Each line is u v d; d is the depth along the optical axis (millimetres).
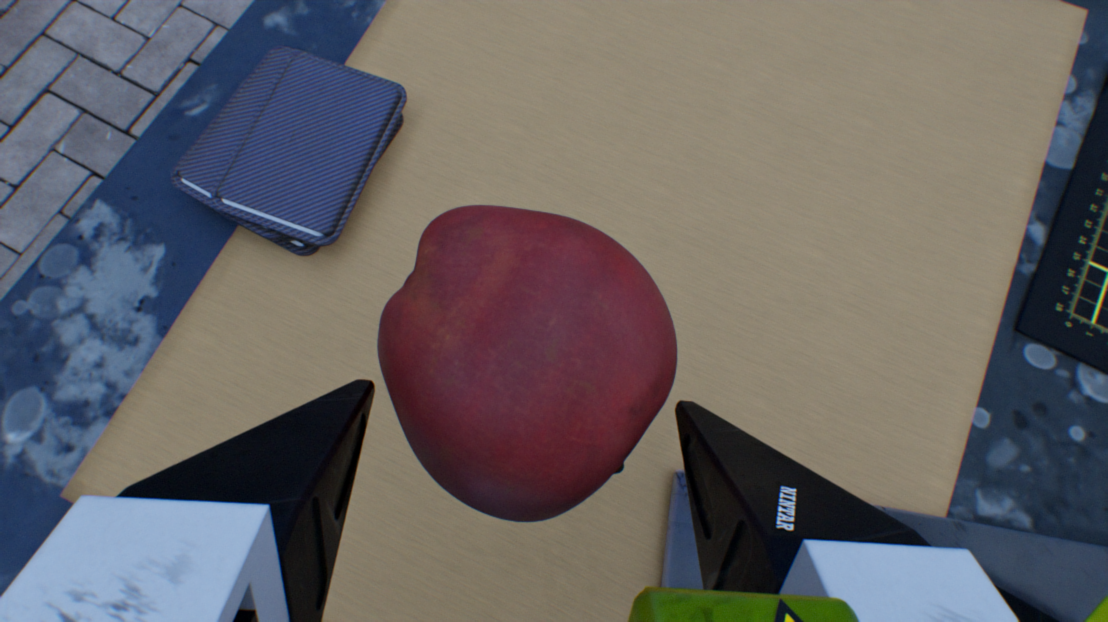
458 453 121
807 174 338
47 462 293
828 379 307
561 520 288
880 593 80
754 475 116
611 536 286
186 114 345
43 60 1410
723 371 308
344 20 363
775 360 309
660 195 334
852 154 341
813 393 305
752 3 368
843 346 312
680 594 65
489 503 128
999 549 278
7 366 306
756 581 99
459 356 119
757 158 340
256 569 79
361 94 325
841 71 356
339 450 116
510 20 364
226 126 325
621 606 278
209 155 320
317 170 313
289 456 108
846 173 338
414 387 123
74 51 1423
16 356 307
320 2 366
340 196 309
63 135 1363
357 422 129
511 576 281
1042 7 369
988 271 323
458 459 121
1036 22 366
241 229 326
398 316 128
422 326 124
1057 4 370
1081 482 295
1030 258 326
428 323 124
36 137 1357
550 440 118
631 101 349
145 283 318
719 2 369
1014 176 338
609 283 122
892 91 353
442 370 120
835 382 307
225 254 322
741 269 322
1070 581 275
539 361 117
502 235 127
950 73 356
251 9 365
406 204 331
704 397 304
